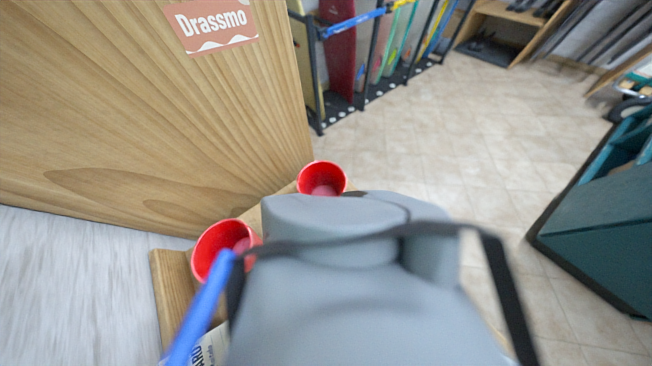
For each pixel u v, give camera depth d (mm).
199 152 280
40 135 167
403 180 1424
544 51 2152
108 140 201
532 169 1399
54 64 145
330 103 2000
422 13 1856
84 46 148
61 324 172
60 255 202
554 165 1404
